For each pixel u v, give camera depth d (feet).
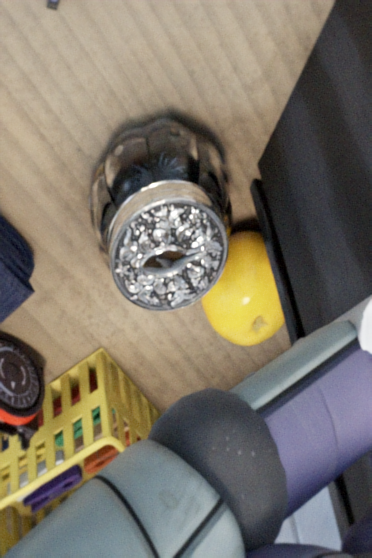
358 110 1.747
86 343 2.437
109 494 0.339
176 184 1.888
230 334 2.185
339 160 1.789
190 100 2.011
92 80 1.932
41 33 1.835
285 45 1.961
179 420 0.369
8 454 2.458
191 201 1.871
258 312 2.137
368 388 0.397
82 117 1.987
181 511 0.334
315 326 1.776
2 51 1.843
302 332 1.870
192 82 1.982
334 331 0.408
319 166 1.864
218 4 1.869
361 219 1.677
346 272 1.698
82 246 2.222
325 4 1.909
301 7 1.905
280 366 0.392
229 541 0.339
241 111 2.054
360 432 0.396
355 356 0.402
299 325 1.881
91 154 2.055
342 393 0.392
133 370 2.538
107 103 1.977
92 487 0.349
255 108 2.056
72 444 2.329
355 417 0.393
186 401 0.380
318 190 1.853
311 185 1.885
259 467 0.361
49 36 1.844
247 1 1.875
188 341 2.503
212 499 0.342
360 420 0.395
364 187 1.684
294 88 2.031
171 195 1.863
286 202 1.981
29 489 2.340
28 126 1.974
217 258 1.975
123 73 1.936
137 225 1.880
